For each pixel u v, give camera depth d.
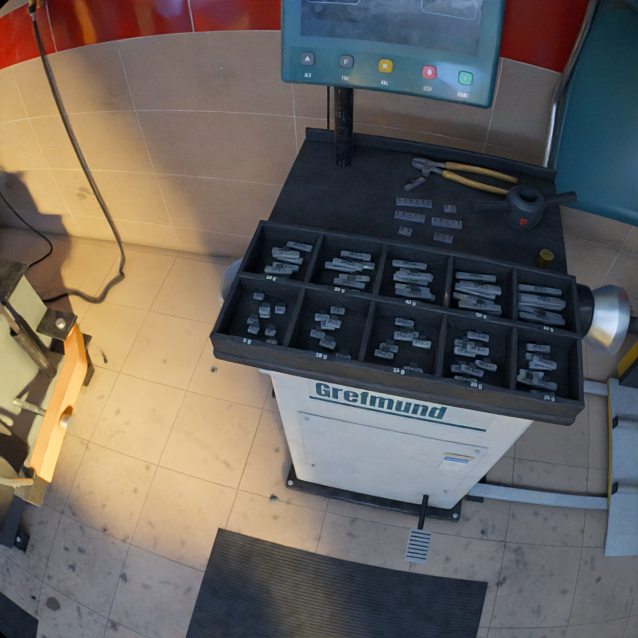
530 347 0.744
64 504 1.498
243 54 1.282
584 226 1.478
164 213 1.968
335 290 0.780
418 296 0.797
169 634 1.254
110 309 1.983
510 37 1.038
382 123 1.387
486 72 0.701
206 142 1.602
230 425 1.679
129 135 1.637
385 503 1.479
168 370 1.809
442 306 0.774
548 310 0.798
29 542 1.397
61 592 1.299
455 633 1.240
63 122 1.503
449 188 0.979
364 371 0.707
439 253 0.824
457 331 0.780
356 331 0.786
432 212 0.938
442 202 0.954
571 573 1.309
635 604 1.171
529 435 1.613
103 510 1.494
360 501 1.487
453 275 0.846
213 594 1.339
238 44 1.255
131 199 1.938
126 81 1.427
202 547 1.433
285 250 0.861
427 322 0.784
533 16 0.958
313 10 0.695
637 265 1.529
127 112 1.545
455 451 1.018
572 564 1.327
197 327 1.918
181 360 1.833
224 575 1.377
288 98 1.387
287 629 1.275
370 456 1.163
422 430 0.972
